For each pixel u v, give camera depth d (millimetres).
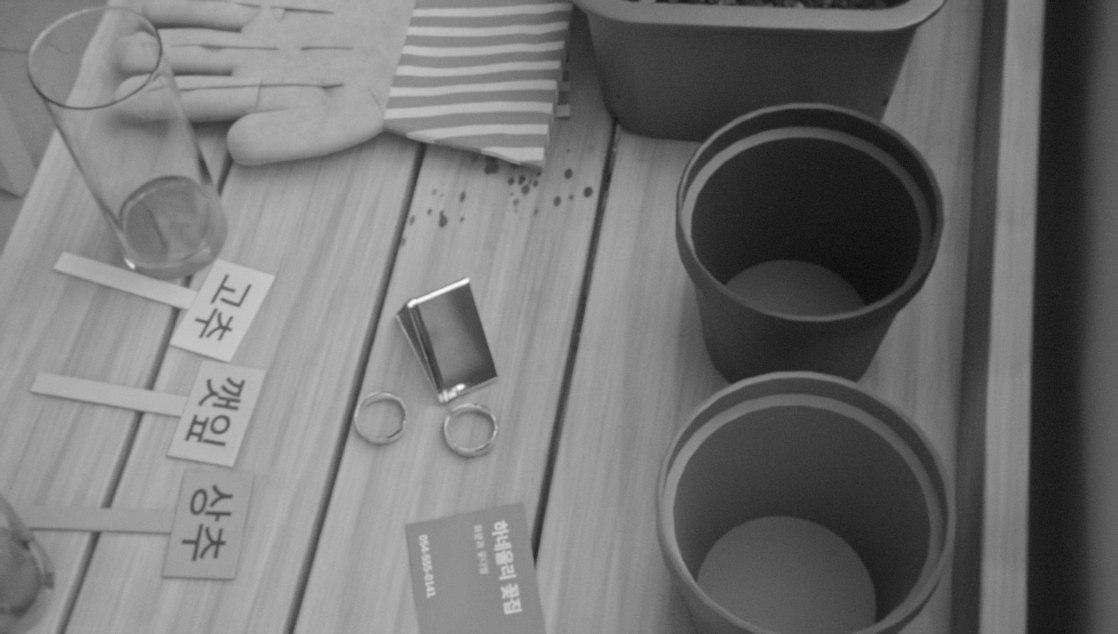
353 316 714
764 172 667
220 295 722
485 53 763
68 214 753
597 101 771
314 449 680
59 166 768
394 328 710
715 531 636
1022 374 600
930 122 752
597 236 1483
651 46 689
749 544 641
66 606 653
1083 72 694
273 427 687
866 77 695
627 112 739
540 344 701
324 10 780
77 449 687
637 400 683
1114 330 564
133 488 675
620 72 712
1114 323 566
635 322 704
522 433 678
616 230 730
